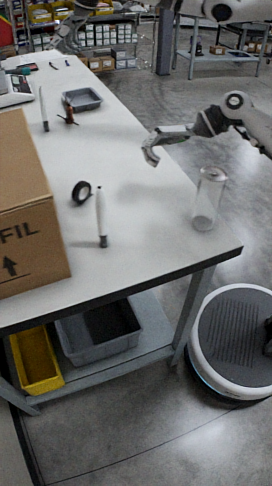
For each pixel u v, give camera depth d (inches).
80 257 26.31
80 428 46.91
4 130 23.64
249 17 23.03
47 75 54.61
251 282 67.53
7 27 63.74
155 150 37.11
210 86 140.60
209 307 51.83
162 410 49.59
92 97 46.33
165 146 101.44
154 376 53.68
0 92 42.75
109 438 46.06
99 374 45.37
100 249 26.95
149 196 31.57
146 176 33.69
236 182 90.50
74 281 24.74
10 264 20.89
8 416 42.24
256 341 47.74
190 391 51.90
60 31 26.81
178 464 43.35
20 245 20.05
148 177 33.58
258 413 48.87
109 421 48.02
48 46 28.25
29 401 41.77
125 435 46.53
